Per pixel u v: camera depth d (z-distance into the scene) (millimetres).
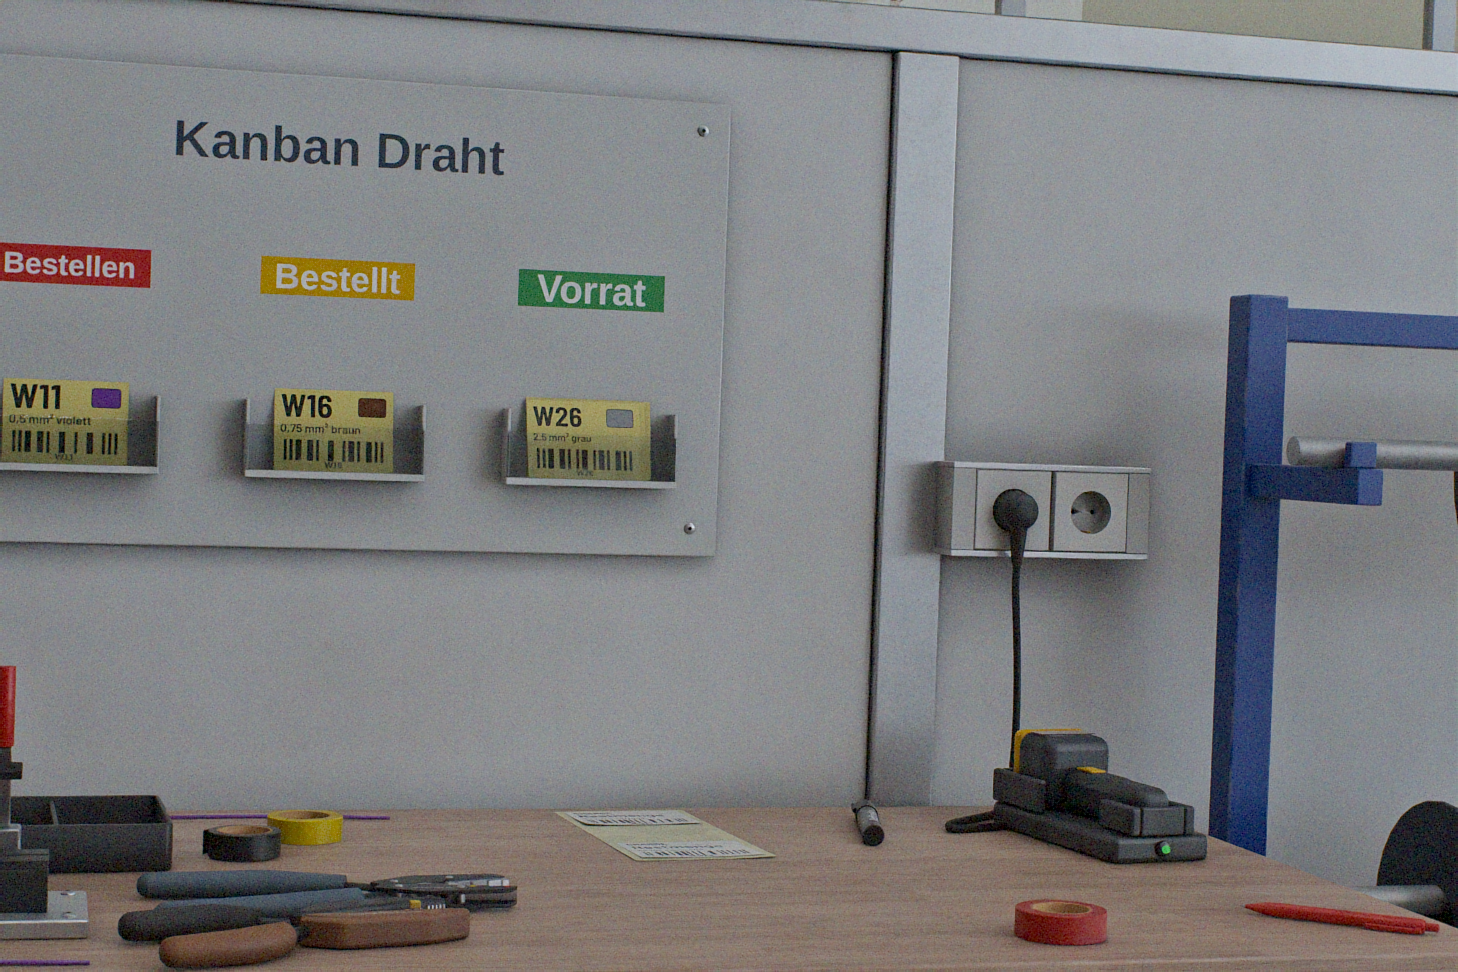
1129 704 2346
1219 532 2364
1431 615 2425
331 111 2121
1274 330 2229
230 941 1505
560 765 2207
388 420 2137
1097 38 2305
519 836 2020
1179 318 2346
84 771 2102
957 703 2301
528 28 2179
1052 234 2311
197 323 2098
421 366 2148
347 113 2125
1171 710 2357
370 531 2141
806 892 1820
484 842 1986
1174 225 2342
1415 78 2391
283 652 2141
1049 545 2263
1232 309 2252
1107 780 2059
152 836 1808
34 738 2090
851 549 2270
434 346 2150
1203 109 2346
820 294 2255
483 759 2189
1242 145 2357
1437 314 2416
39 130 2060
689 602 2232
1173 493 2350
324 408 2125
